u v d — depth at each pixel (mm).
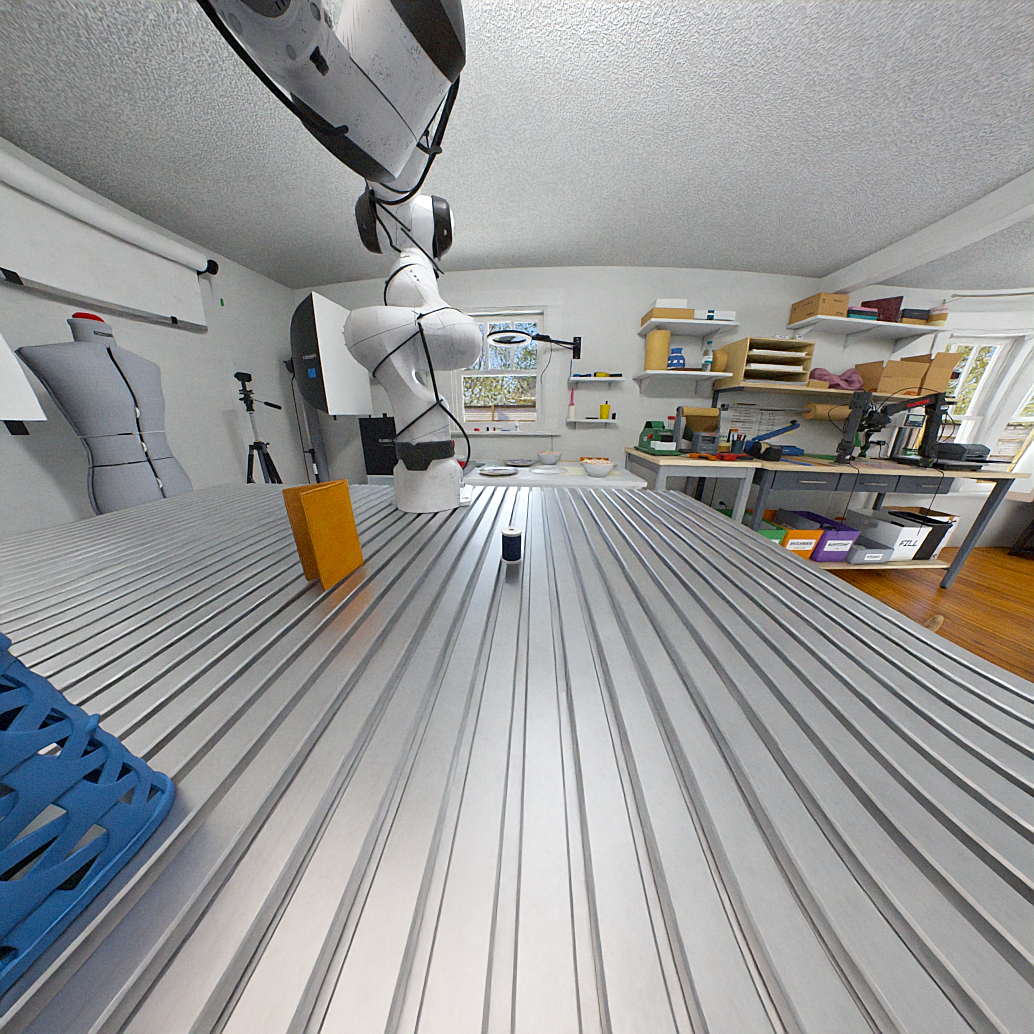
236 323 1650
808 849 98
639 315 1926
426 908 95
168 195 1011
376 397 2278
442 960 77
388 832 113
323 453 2361
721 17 561
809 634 224
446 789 131
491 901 91
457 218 1371
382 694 185
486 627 257
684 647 221
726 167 971
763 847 101
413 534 455
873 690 165
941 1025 69
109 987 73
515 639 234
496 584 327
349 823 114
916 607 1451
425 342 468
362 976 73
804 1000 70
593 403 2149
